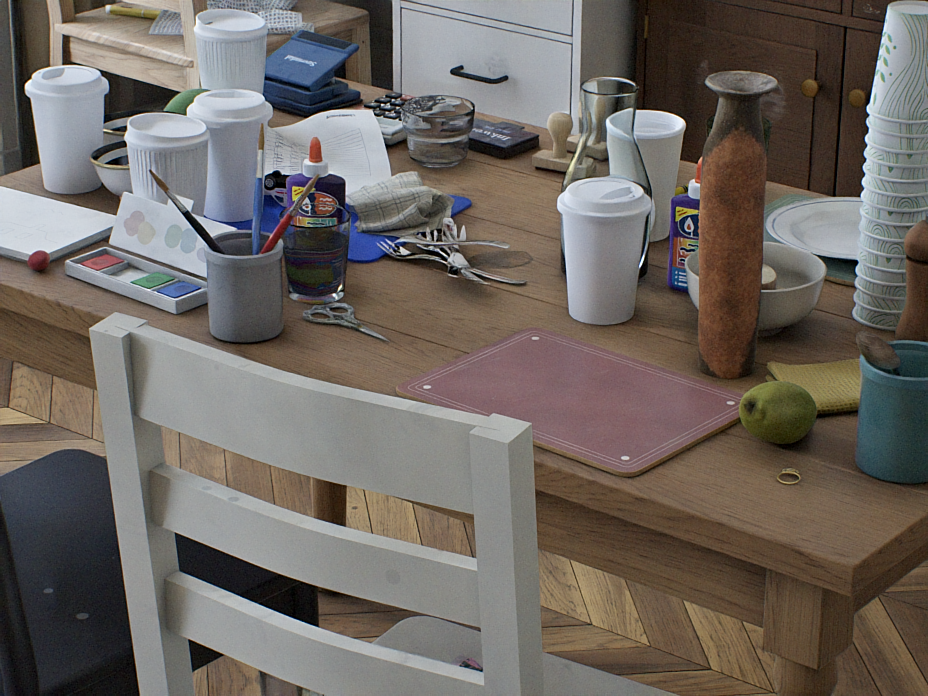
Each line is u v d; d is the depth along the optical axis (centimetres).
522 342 253.7
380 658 204.8
